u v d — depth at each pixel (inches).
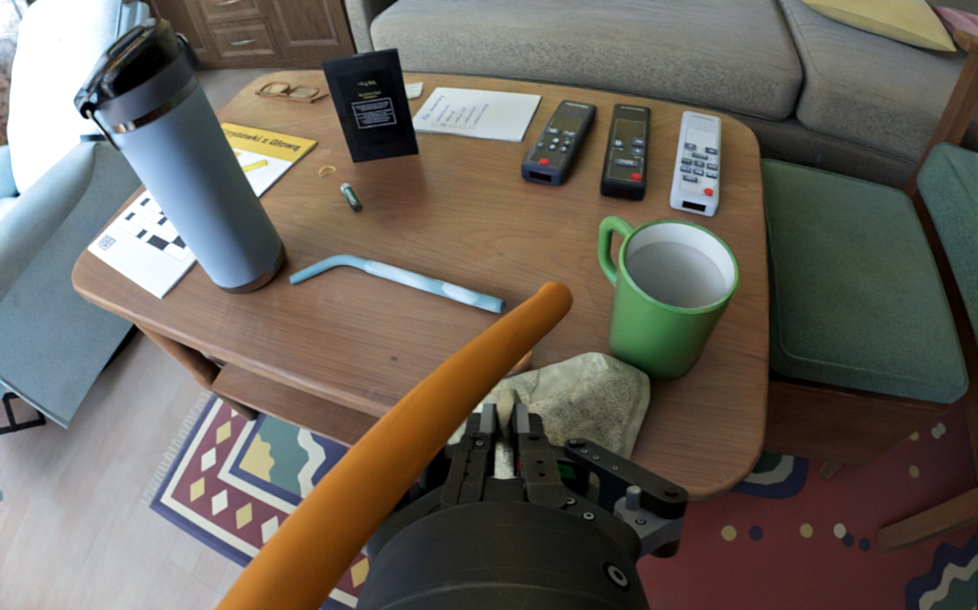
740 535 26.95
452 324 16.09
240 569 27.51
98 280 18.83
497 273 17.27
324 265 17.67
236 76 71.63
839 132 31.41
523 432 8.15
